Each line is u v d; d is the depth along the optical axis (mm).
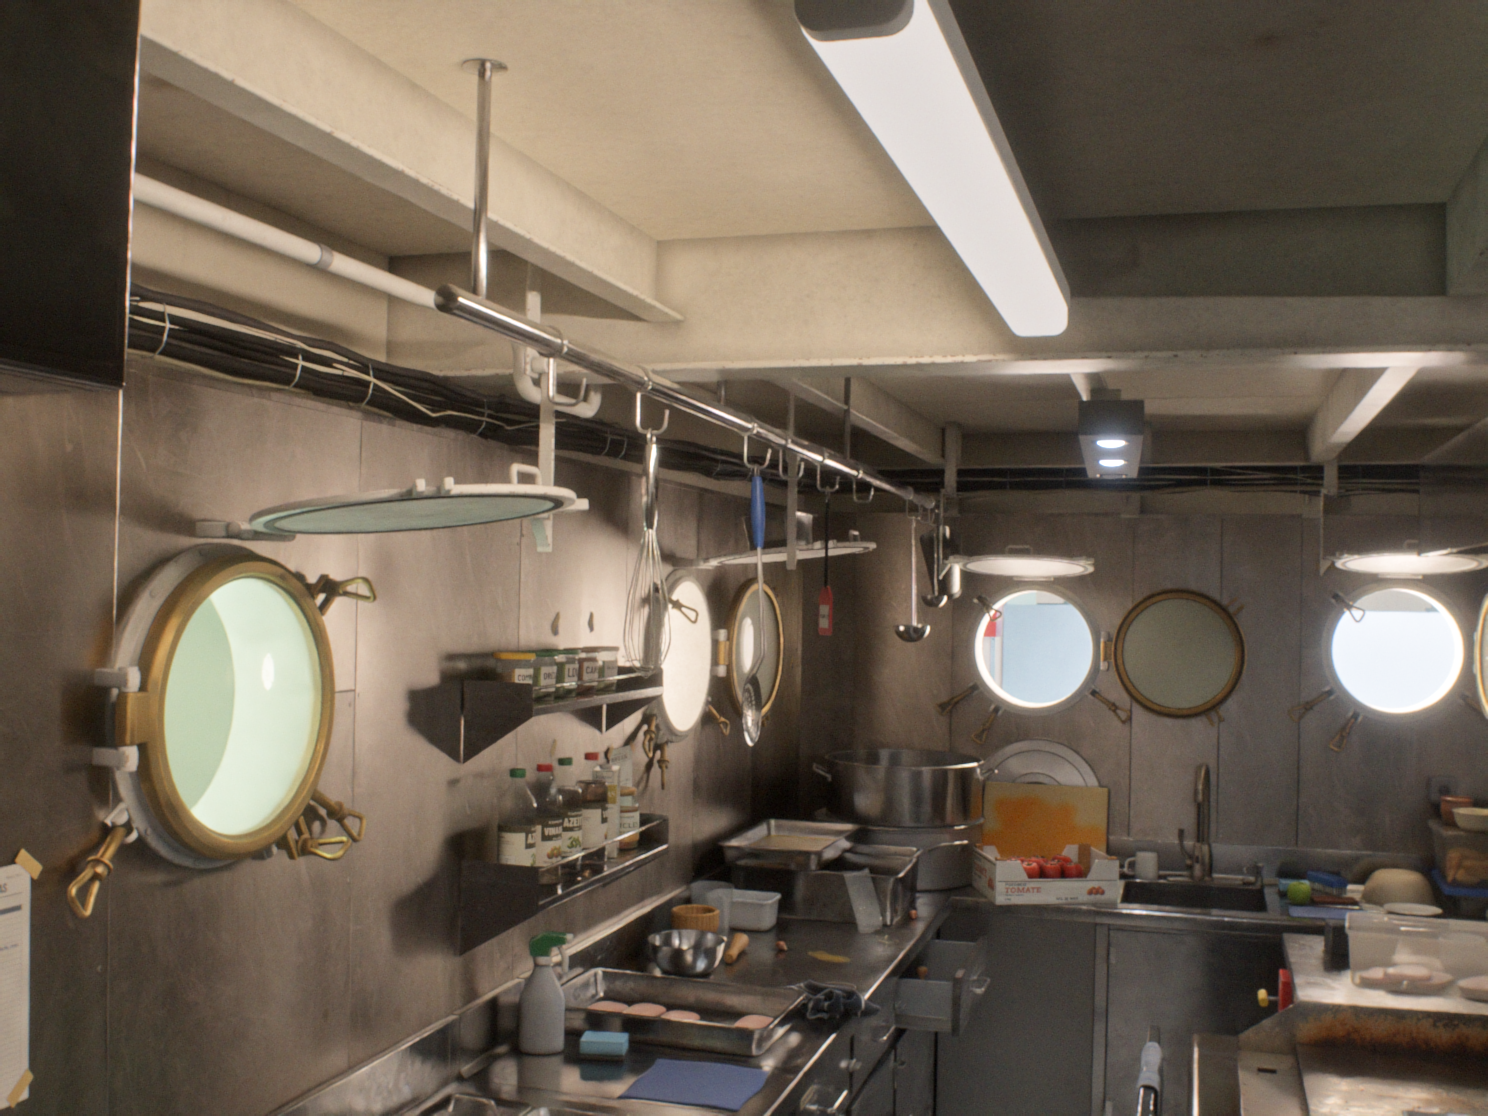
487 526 2970
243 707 2130
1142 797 5083
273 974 2287
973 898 4637
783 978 3624
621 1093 2761
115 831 1923
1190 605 4977
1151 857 4964
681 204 2210
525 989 3002
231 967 2185
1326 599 4920
